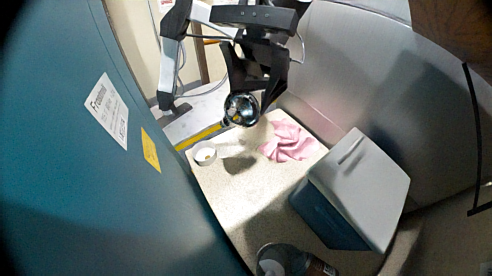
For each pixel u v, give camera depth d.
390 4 0.144
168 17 0.234
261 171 0.442
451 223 0.138
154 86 1.622
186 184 0.318
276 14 0.115
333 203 0.212
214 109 0.582
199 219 0.247
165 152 0.267
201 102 0.614
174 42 0.299
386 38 0.196
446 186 0.175
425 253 0.157
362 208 0.194
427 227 0.208
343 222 0.206
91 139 0.059
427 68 0.152
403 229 0.281
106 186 0.059
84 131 0.054
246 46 0.210
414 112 0.216
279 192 0.401
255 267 0.272
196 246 0.148
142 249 0.061
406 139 0.256
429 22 0.062
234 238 0.315
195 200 0.317
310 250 0.298
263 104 0.237
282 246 0.306
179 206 0.182
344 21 0.251
